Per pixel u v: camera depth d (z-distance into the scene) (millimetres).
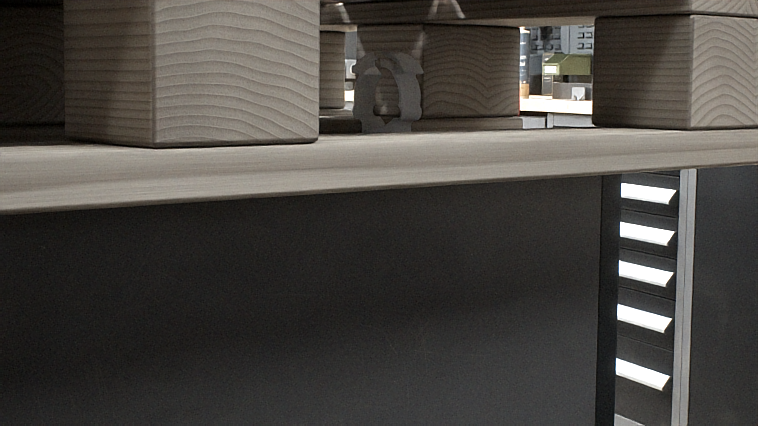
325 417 884
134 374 781
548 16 1099
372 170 789
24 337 731
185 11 693
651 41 1023
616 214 1076
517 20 1157
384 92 1262
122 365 775
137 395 783
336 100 1510
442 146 827
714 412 3273
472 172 847
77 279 750
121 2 700
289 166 747
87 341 758
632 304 3569
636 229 3515
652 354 3495
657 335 3473
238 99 720
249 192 729
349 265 887
